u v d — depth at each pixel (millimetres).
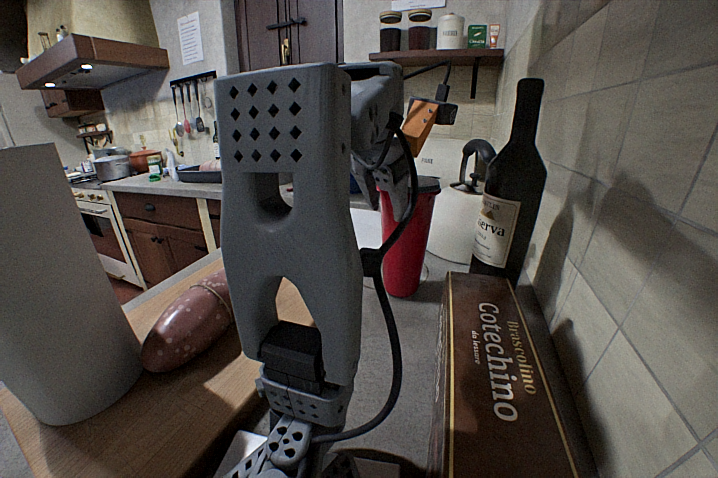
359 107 104
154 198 1301
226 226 108
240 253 111
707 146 123
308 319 327
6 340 141
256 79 82
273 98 83
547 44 425
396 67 185
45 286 154
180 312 245
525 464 123
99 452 167
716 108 118
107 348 201
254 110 89
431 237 519
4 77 1660
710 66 120
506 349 201
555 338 295
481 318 237
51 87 1593
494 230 319
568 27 332
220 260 466
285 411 145
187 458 172
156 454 172
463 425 147
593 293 232
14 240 135
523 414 149
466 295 271
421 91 1172
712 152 120
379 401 245
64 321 167
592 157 262
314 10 1255
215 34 1407
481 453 131
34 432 172
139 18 1420
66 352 170
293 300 362
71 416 181
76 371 177
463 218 470
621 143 210
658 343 144
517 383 171
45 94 1880
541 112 451
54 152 164
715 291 112
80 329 178
